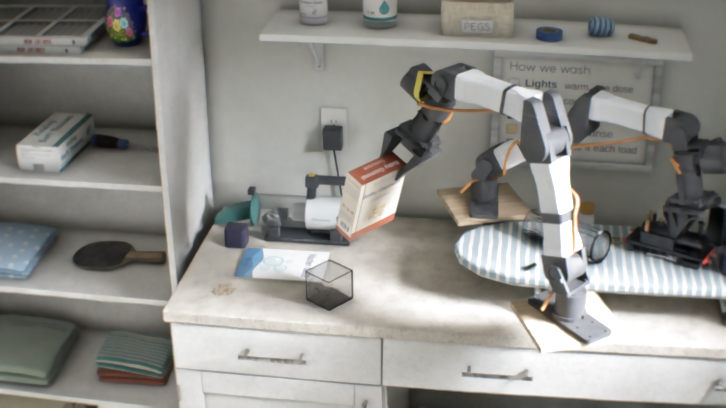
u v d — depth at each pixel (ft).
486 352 8.135
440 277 8.821
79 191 10.155
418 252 9.201
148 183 8.731
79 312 10.754
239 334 8.377
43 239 9.859
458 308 8.389
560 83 9.088
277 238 9.364
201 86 9.410
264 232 9.540
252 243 9.358
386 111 9.453
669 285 7.932
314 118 9.574
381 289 8.656
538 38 8.382
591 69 8.997
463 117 9.376
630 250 8.369
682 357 7.924
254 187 9.432
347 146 9.633
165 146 8.536
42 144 8.874
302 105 9.538
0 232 9.978
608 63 8.953
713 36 8.751
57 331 10.369
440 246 9.294
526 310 7.564
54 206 10.266
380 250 9.236
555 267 7.227
